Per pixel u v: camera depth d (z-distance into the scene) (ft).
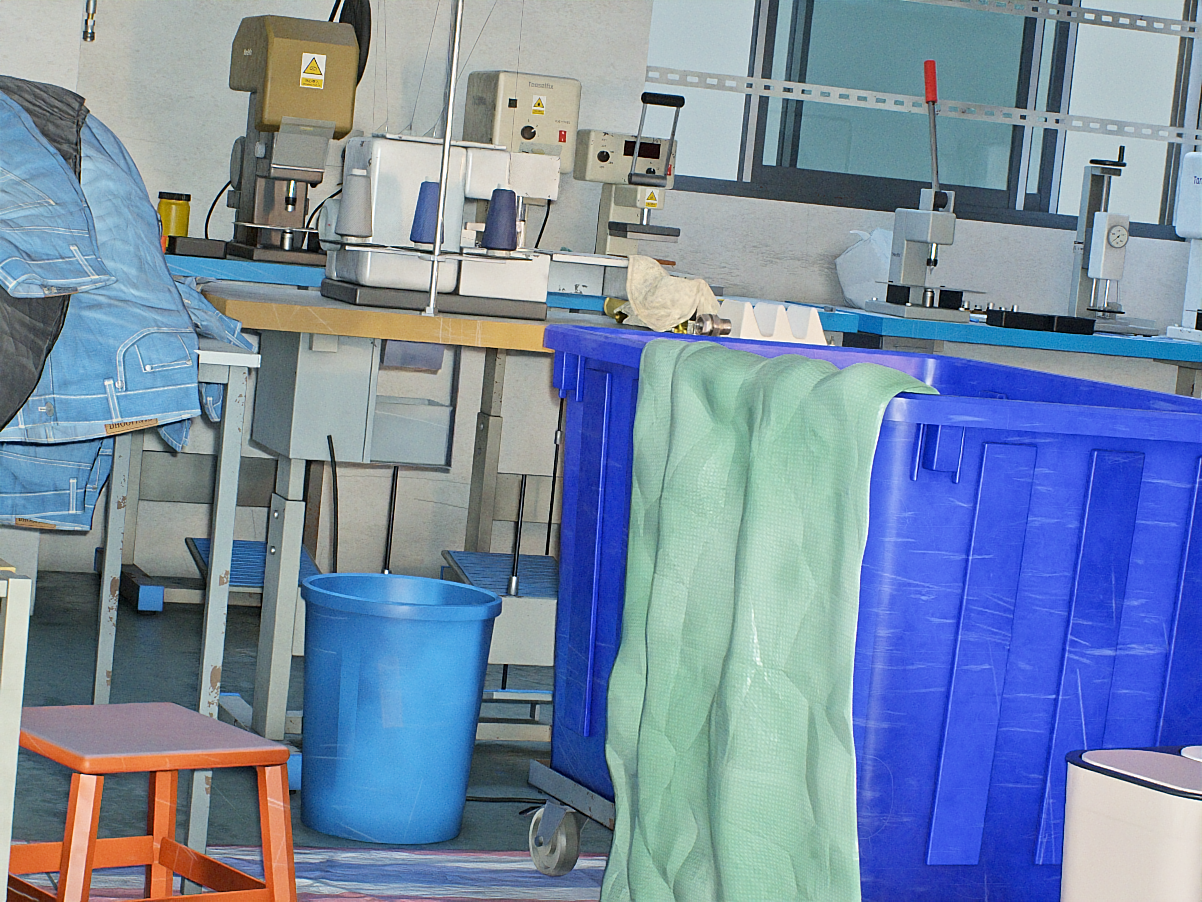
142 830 13.700
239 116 21.776
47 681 17.239
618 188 22.111
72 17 19.179
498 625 15.434
